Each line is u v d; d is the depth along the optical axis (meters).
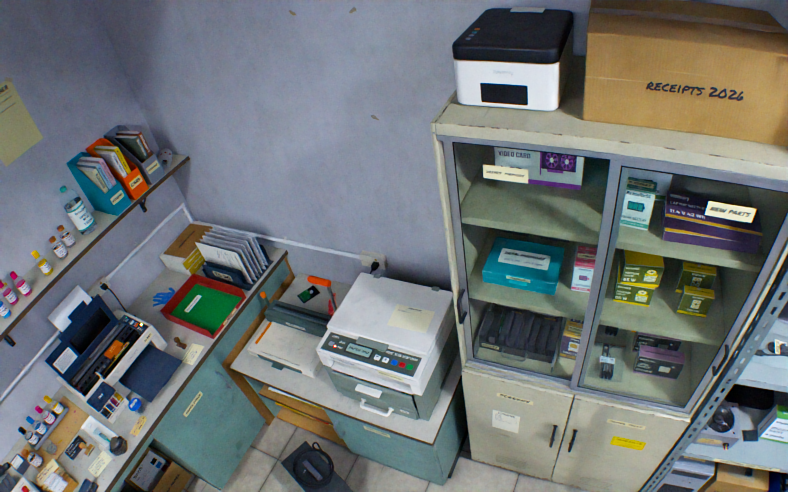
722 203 0.783
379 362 1.549
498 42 0.863
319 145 1.735
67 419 1.663
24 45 1.432
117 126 1.926
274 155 1.876
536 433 1.627
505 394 1.514
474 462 2.118
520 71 0.865
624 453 1.494
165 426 1.701
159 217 2.278
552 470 1.816
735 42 0.666
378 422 1.708
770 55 0.628
